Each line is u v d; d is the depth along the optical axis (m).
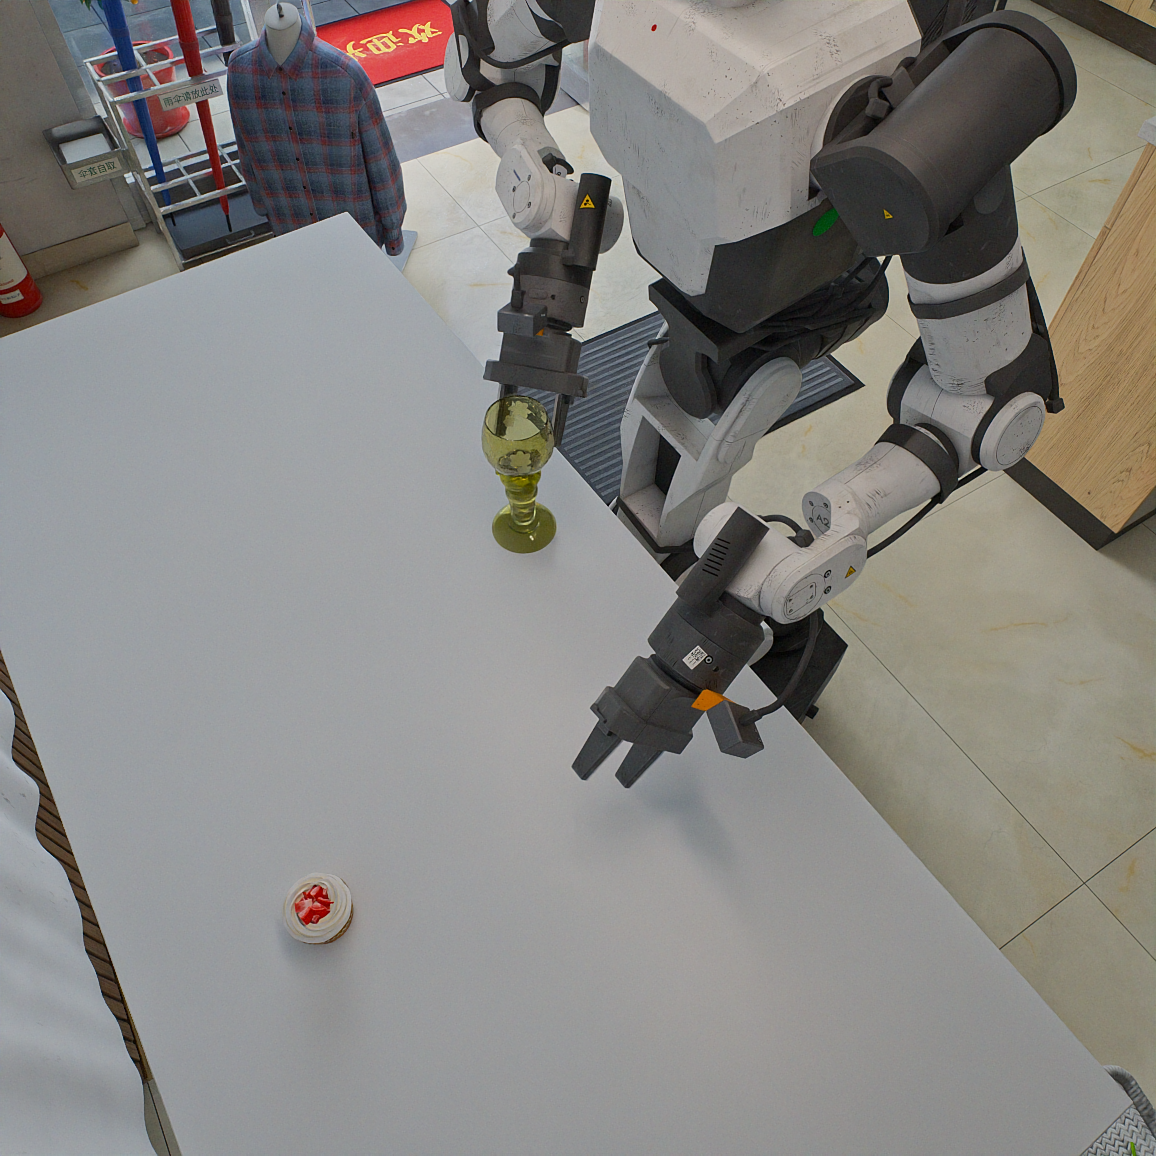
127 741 1.003
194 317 1.403
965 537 2.170
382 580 1.125
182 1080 0.817
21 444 1.254
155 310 1.412
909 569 2.117
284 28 2.133
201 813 0.957
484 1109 0.804
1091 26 3.565
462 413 1.286
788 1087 0.813
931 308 0.757
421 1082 0.816
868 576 2.106
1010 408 0.814
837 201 0.719
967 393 0.834
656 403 1.193
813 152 0.729
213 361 1.347
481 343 2.557
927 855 1.740
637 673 0.843
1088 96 3.303
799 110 0.697
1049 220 2.879
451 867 0.925
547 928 0.891
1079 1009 1.587
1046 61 0.634
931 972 0.868
